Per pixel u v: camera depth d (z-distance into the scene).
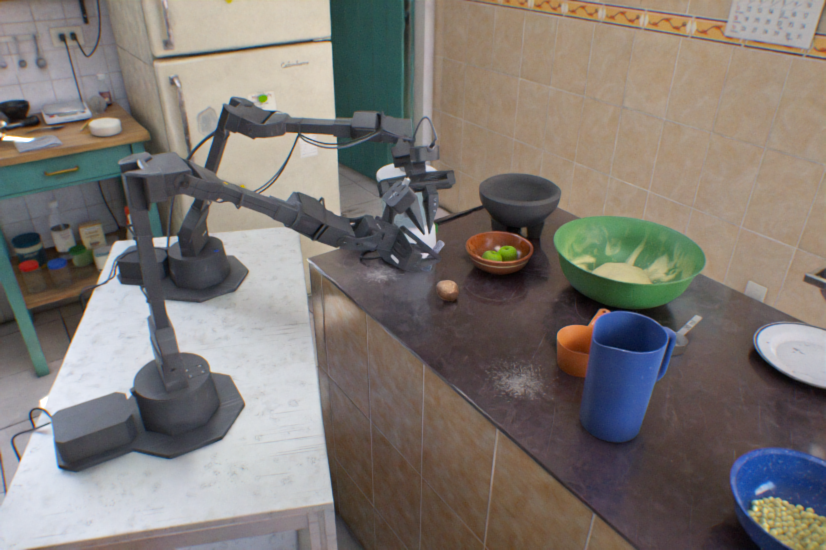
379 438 1.416
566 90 2.727
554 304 1.287
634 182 2.573
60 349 2.553
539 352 1.148
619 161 2.605
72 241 2.544
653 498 0.861
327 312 1.455
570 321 1.234
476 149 3.355
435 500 1.265
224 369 1.168
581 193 2.830
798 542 0.780
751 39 2.018
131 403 1.073
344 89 4.050
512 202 1.443
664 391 1.054
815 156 1.969
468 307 1.277
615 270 1.300
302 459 0.978
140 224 0.869
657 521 0.829
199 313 1.330
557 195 1.480
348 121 1.233
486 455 1.047
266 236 1.644
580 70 2.632
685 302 1.295
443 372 1.098
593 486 0.880
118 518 0.879
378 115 1.213
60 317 2.755
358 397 1.448
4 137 2.173
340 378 1.510
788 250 2.126
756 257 2.229
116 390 1.115
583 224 1.389
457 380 1.079
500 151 3.200
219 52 2.101
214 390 1.047
